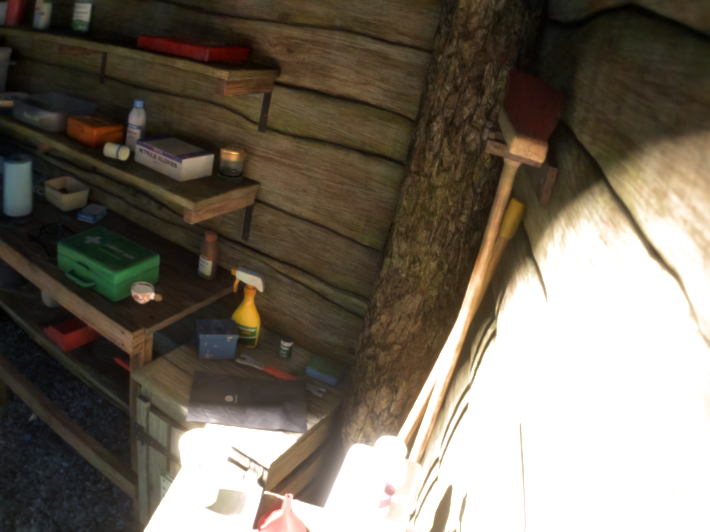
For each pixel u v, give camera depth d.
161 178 1.602
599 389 0.452
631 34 0.552
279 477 1.443
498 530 0.585
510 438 0.668
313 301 1.754
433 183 1.213
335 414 1.612
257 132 1.689
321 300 1.740
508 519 0.564
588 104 0.698
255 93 1.552
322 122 1.561
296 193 1.669
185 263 1.857
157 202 1.990
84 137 1.749
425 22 1.333
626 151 0.517
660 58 0.453
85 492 2.028
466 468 0.904
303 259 1.722
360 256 1.624
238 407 1.479
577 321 0.563
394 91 1.431
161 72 1.806
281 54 1.561
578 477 0.443
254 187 1.690
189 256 1.904
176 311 1.604
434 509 1.084
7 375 2.013
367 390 1.452
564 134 0.852
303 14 1.491
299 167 1.640
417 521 1.238
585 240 0.606
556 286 0.684
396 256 1.318
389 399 1.438
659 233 0.409
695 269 0.331
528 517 0.527
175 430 1.482
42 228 1.806
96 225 1.973
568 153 0.793
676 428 0.305
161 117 1.858
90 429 2.335
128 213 2.076
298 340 1.817
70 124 1.781
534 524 0.504
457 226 1.229
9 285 2.314
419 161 1.224
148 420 1.552
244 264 1.853
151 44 1.533
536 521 0.502
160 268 1.797
